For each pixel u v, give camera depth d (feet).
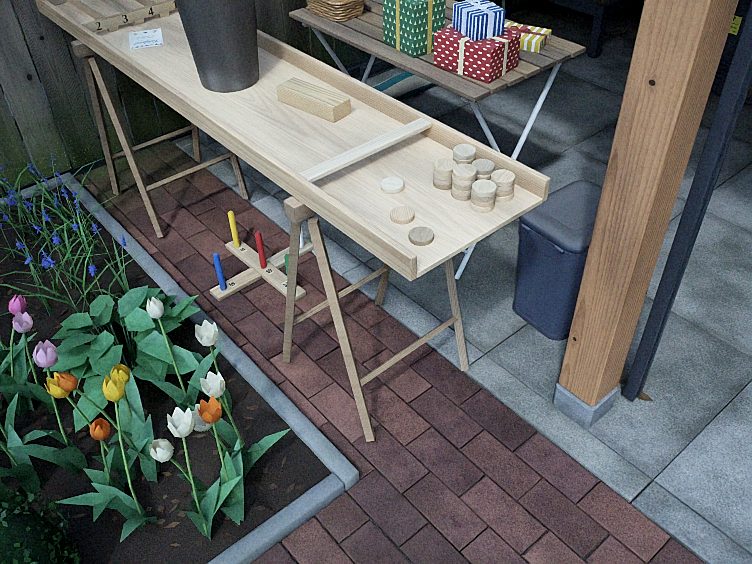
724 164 9.609
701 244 8.294
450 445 6.232
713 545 5.451
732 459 6.038
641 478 5.922
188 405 5.736
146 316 6.490
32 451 5.719
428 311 7.564
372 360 7.026
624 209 4.851
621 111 4.508
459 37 6.421
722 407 6.468
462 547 5.502
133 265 8.147
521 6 14.114
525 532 5.577
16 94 8.765
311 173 4.974
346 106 5.865
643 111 4.382
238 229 8.760
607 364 5.783
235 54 6.075
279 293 7.827
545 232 6.463
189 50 7.073
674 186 4.778
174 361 5.993
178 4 5.757
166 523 5.644
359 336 7.283
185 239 8.662
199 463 6.043
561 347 7.092
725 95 4.455
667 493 5.806
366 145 5.251
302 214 5.069
